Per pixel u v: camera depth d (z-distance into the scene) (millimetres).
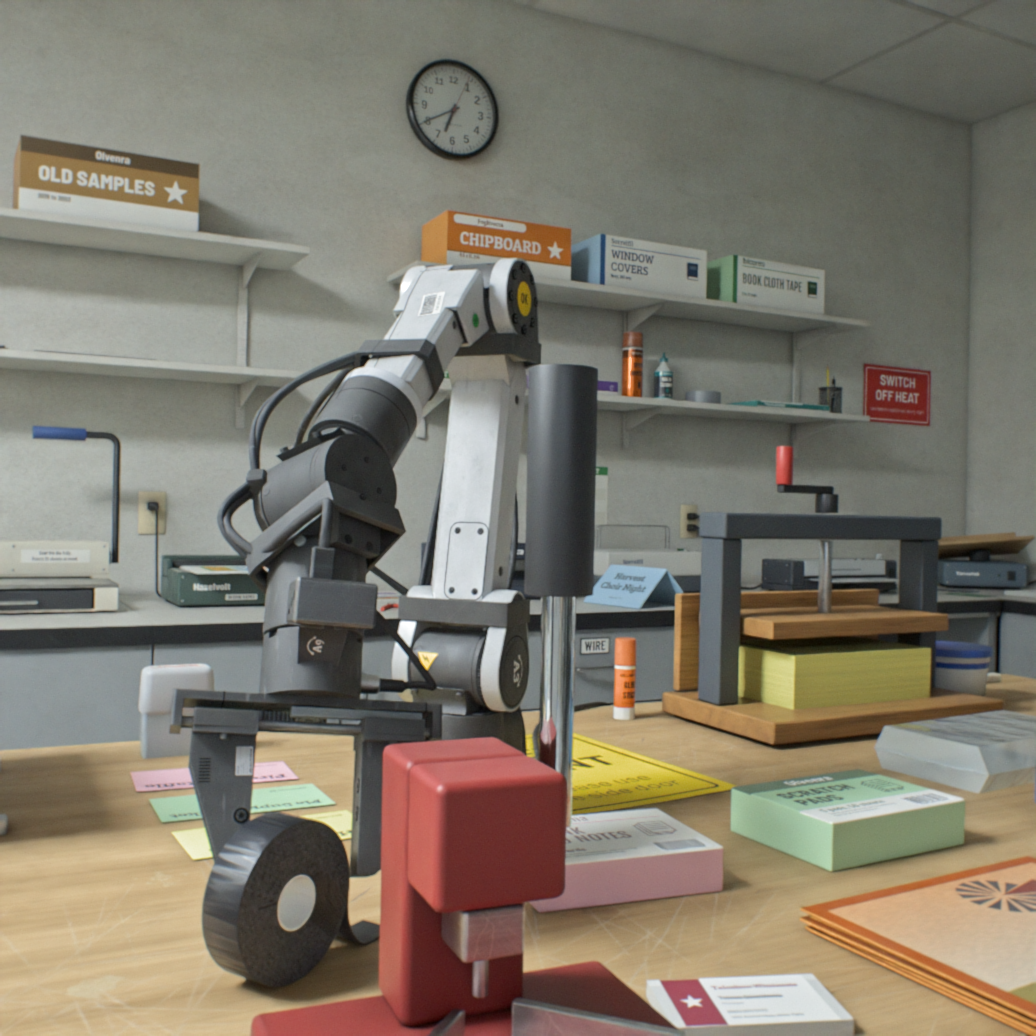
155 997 532
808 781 857
